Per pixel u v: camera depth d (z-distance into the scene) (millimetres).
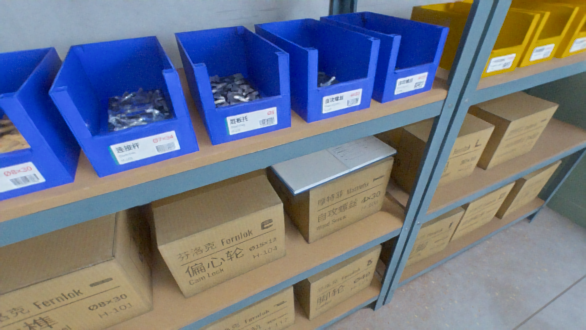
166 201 584
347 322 1066
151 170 356
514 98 954
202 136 420
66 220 342
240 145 398
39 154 307
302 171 642
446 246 1163
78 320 522
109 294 516
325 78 532
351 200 705
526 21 571
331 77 521
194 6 637
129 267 528
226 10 670
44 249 486
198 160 377
